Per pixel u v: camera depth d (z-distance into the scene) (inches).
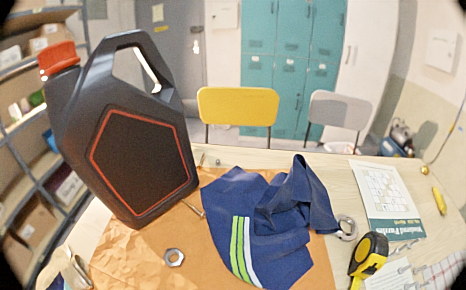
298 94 53.01
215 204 10.88
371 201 10.41
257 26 42.10
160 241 8.53
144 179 8.17
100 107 5.06
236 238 8.76
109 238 7.84
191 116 86.89
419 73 35.44
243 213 10.60
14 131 12.73
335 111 29.83
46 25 15.29
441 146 26.72
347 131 58.41
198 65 70.16
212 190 11.66
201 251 8.29
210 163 15.43
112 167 6.37
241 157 16.25
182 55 67.87
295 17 38.47
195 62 69.42
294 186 11.27
